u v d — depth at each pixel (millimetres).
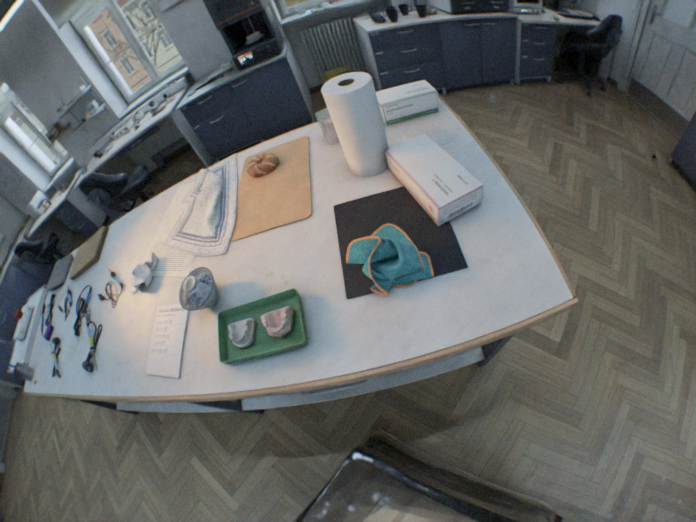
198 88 2054
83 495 1060
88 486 1107
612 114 1860
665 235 1183
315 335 575
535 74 2181
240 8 1503
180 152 3164
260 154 967
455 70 2172
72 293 931
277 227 757
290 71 2026
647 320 1010
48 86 1551
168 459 1220
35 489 1070
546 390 1054
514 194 638
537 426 979
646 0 1097
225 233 792
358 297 598
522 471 885
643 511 530
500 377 1158
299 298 609
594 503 661
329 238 695
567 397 999
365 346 540
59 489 1081
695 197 1203
